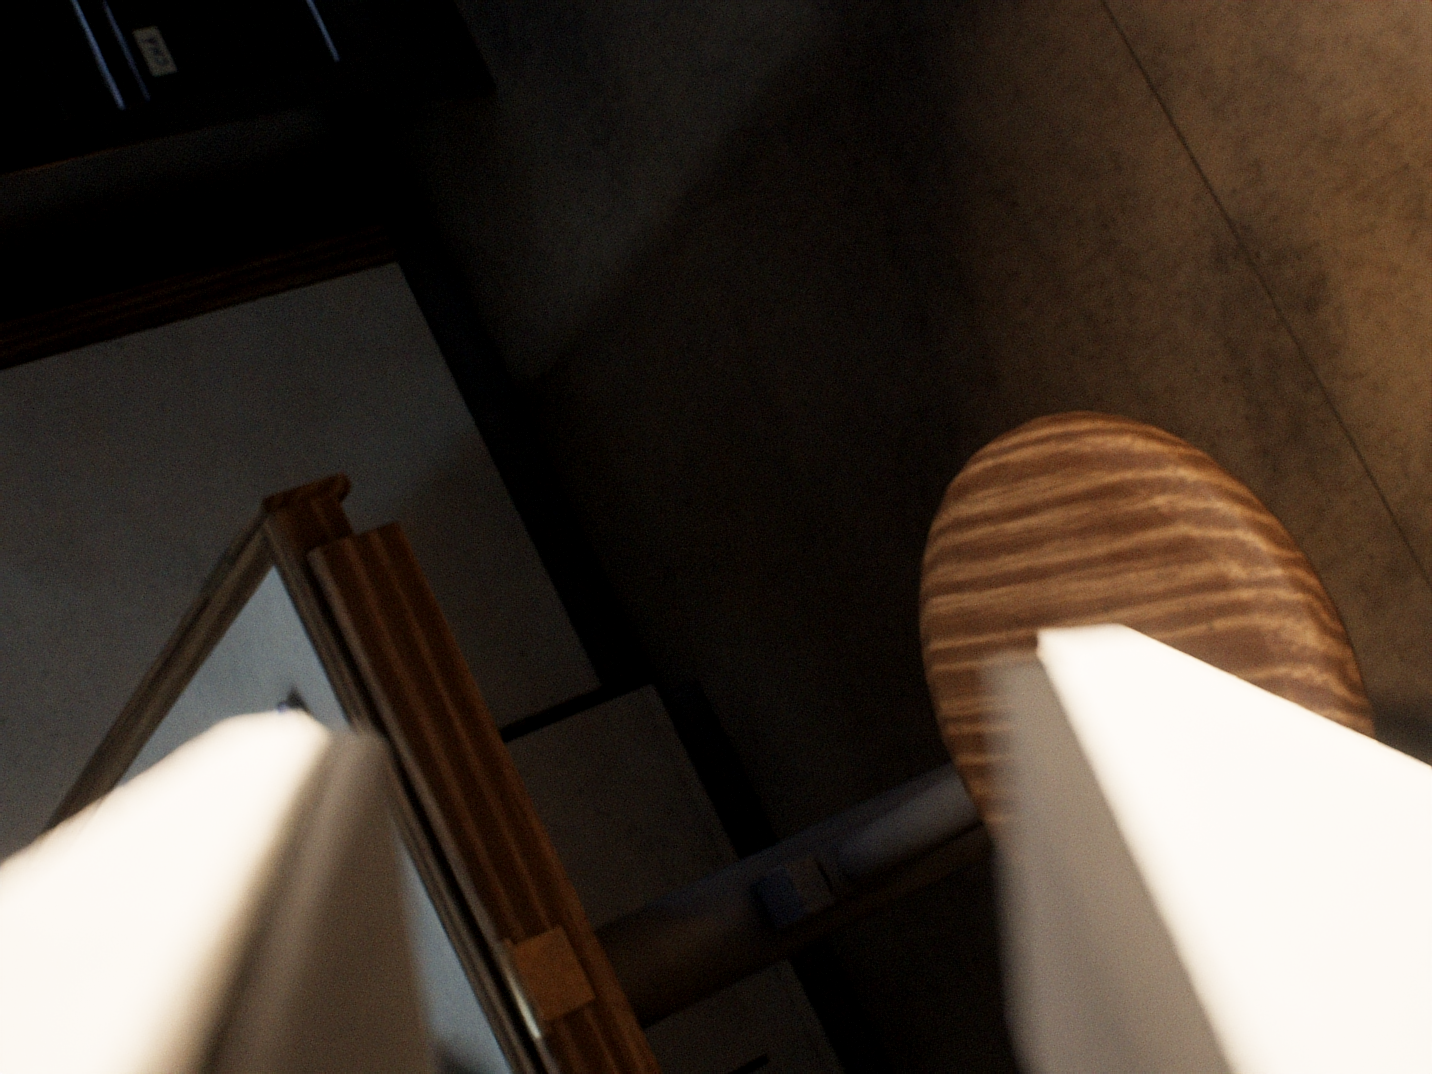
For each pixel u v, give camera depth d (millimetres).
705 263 2118
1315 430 1586
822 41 1890
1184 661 68
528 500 2429
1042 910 65
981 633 1222
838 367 2003
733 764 2321
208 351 2281
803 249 1994
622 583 2407
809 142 1944
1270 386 1608
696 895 1584
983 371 1851
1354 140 1485
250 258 2342
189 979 53
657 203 2152
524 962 1119
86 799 1582
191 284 2302
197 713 1345
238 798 65
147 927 55
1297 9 1490
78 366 2215
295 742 70
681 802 2257
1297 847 52
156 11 2124
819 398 2038
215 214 2285
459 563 2311
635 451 2311
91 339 2232
